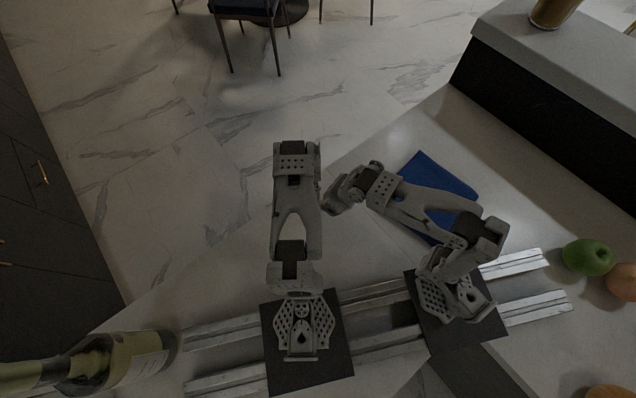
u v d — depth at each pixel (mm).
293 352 408
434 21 2325
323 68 2094
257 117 1895
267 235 607
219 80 2046
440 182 638
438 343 475
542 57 560
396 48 2184
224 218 1580
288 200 326
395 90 1994
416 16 2355
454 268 354
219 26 1780
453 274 361
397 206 341
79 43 2232
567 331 523
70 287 1052
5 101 1519
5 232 950
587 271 526
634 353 507
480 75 711
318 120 1880
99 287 1203
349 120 1879
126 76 2070
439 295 493
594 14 2352
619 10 2373
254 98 1969
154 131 1849
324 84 2023
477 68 706
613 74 535
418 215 329
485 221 313
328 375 456
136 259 1483
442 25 2302
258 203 1619
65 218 1309
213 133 1839
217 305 546
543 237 602
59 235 1191
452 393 1222
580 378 491
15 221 1022
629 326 526
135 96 1983
